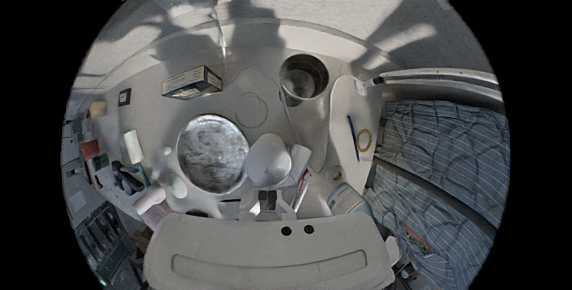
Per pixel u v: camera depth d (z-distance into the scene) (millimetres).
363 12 93
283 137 302
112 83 132
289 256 71
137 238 1250
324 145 316
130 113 220
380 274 52
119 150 242
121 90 180
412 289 796
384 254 65
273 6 117
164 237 60
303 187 299
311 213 375
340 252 73
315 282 56
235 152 298
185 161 289
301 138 306
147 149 266
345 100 287
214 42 191
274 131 296
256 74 254
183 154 282
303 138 306
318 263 69
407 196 307
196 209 339
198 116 255
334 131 308
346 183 343
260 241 79
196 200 329
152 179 295
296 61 156
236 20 139
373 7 73
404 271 1048
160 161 283
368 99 290
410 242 240
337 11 110
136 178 285
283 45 227
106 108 168
